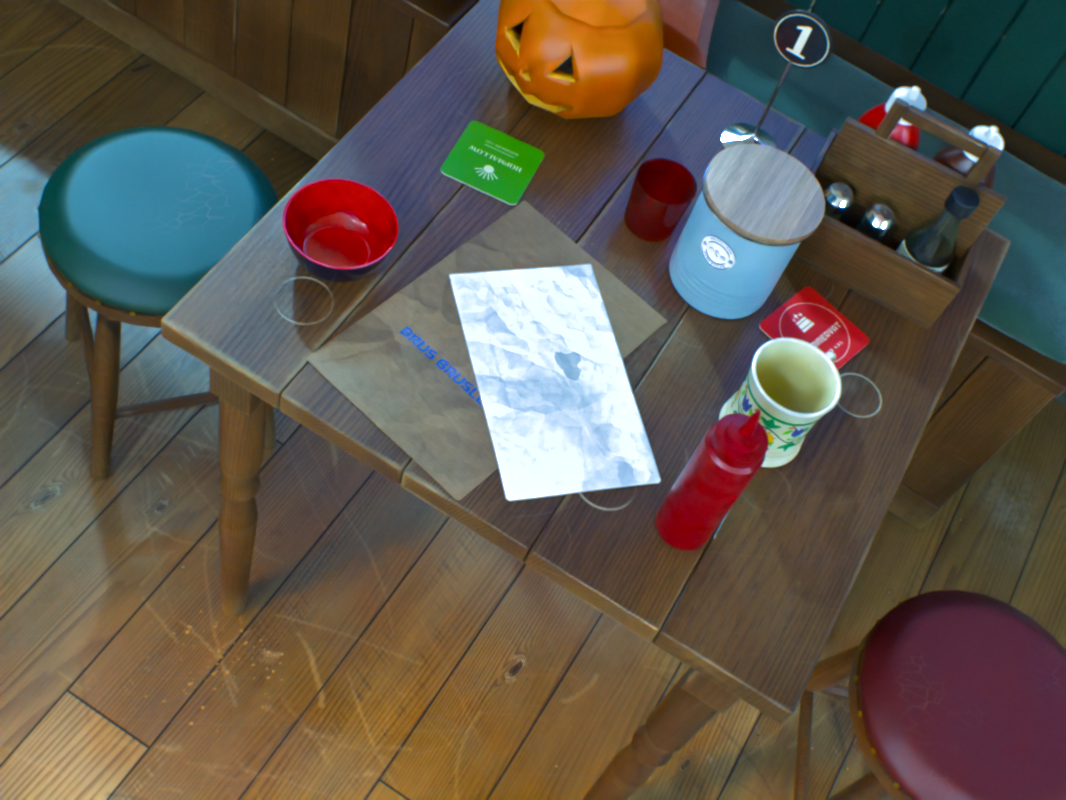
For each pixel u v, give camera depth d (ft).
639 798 6.066
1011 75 6.634
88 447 6.447
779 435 4.105
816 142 5.148
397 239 4.460
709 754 6.251
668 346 4.452
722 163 4.290
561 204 4.699
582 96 4.645
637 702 6.318
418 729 6.028
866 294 4.748
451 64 4.965
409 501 6.649
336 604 6.272
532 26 4.587
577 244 4.615
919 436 4.465
